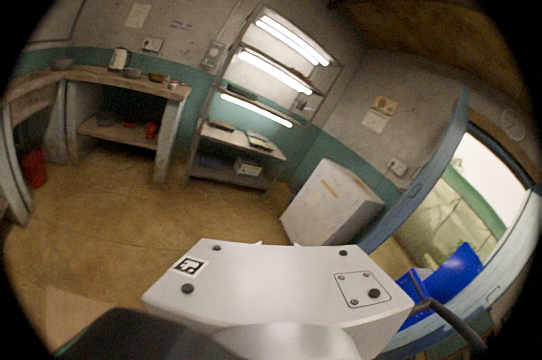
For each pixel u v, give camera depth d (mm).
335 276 71
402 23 681
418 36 672
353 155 1691
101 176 918
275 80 1552
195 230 1120
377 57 1411
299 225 1428
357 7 874
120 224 782
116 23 538
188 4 750
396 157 1246
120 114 1134
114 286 483
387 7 618
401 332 663
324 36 1318
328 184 1245
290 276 73
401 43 968
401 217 1007
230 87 1157
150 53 927
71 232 470
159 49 924
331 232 1128
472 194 1667
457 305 334
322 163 1336
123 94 1035
